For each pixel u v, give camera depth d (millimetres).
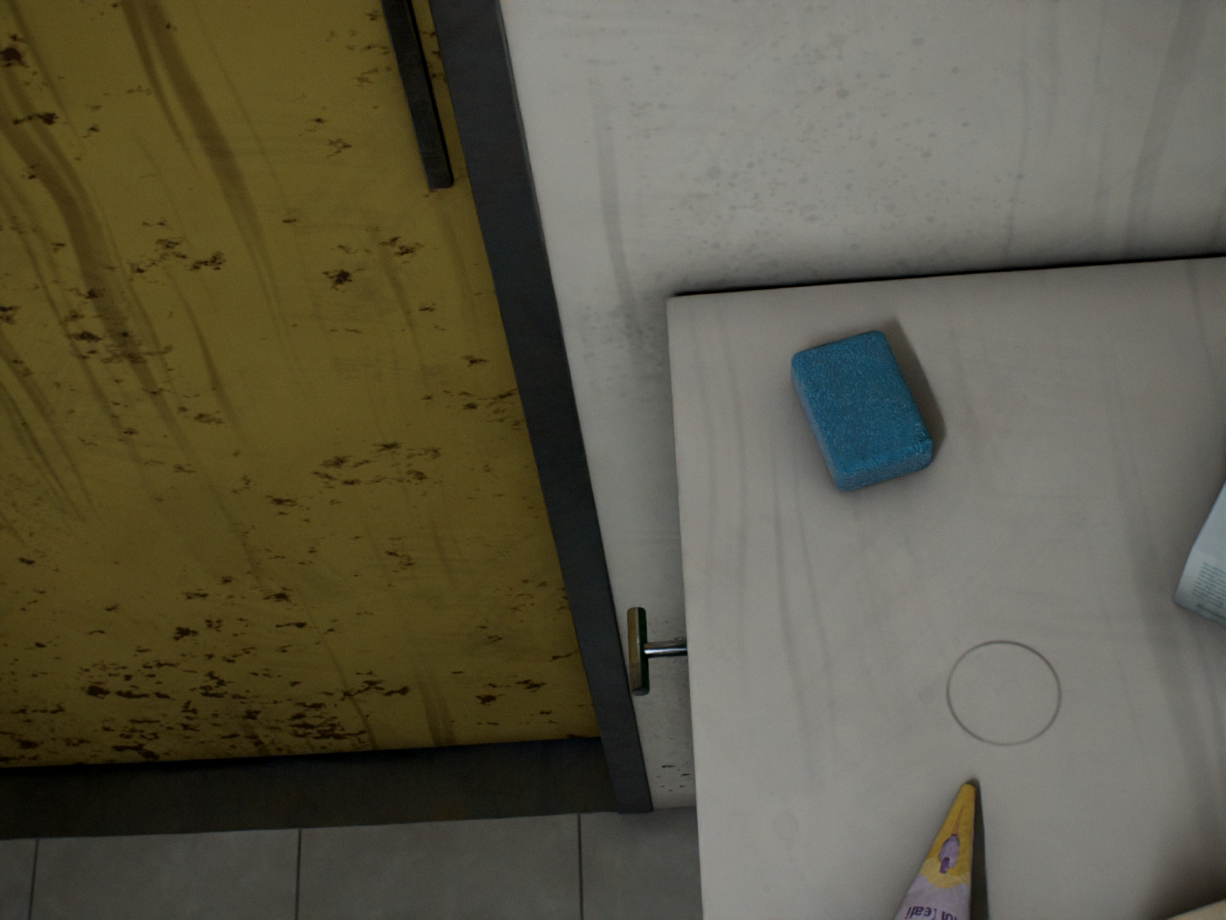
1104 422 1062
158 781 1964
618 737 1729
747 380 1099
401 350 1336
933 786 952
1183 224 1110
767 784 961
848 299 1125
